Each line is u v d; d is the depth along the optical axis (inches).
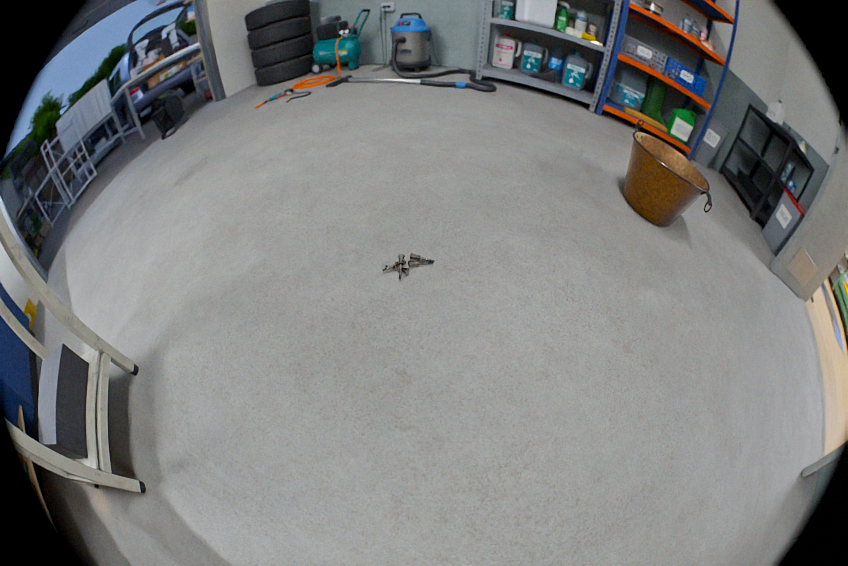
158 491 10.63
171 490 11.21
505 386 18.84
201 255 25.50
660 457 14.38
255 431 15.88
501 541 12.37
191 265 24.62
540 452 15.95
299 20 60.32
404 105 50.09
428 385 18.85
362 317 21.84
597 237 28.37
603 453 15.43
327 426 16.76
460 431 16.99
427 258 24.95
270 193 31.80
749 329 20.72
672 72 40.36
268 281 23.61
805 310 22.05
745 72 24.30
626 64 53.29
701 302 23.37
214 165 38.58
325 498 13.81
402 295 23.15
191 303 21.73
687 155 56.60
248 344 19.84
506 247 26.68
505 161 36.77
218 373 18.06
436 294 23.30
